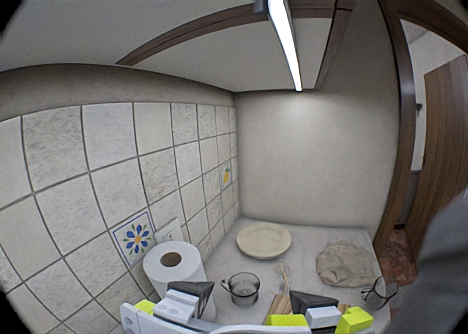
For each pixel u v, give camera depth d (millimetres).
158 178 326
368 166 543
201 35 164
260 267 485
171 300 83
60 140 134
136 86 261
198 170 465
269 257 505
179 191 397
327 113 561
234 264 503
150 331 54
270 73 364
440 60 653
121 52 156
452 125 601
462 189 442
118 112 226
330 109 553
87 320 104
